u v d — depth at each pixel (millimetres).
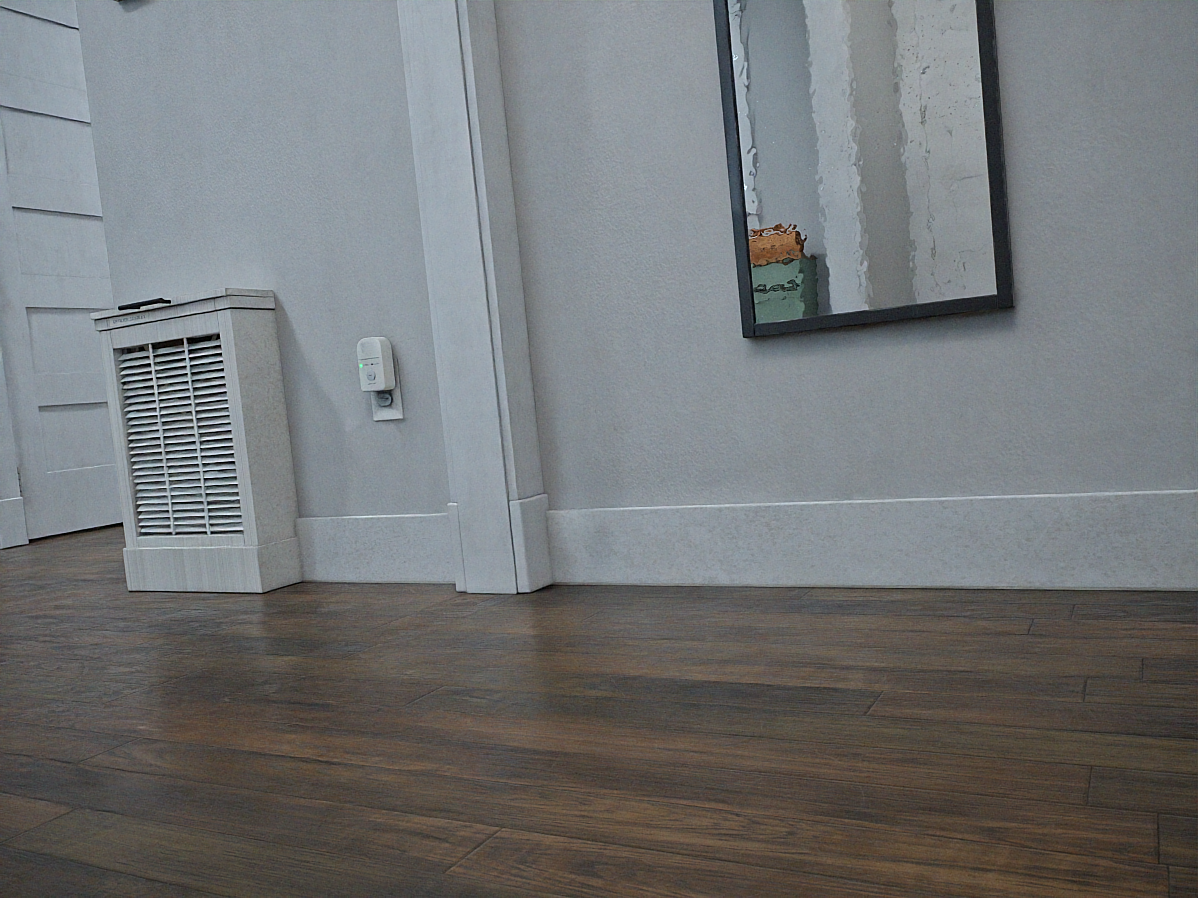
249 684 1396
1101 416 1450
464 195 1812
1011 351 1498
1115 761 864
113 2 2342
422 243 1991
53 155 3830
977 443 1534
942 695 1074
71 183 3880
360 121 2033
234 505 2156
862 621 1411
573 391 1861
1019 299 1486
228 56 2187
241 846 866
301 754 1086
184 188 2292
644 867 758
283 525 2180
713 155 1687
